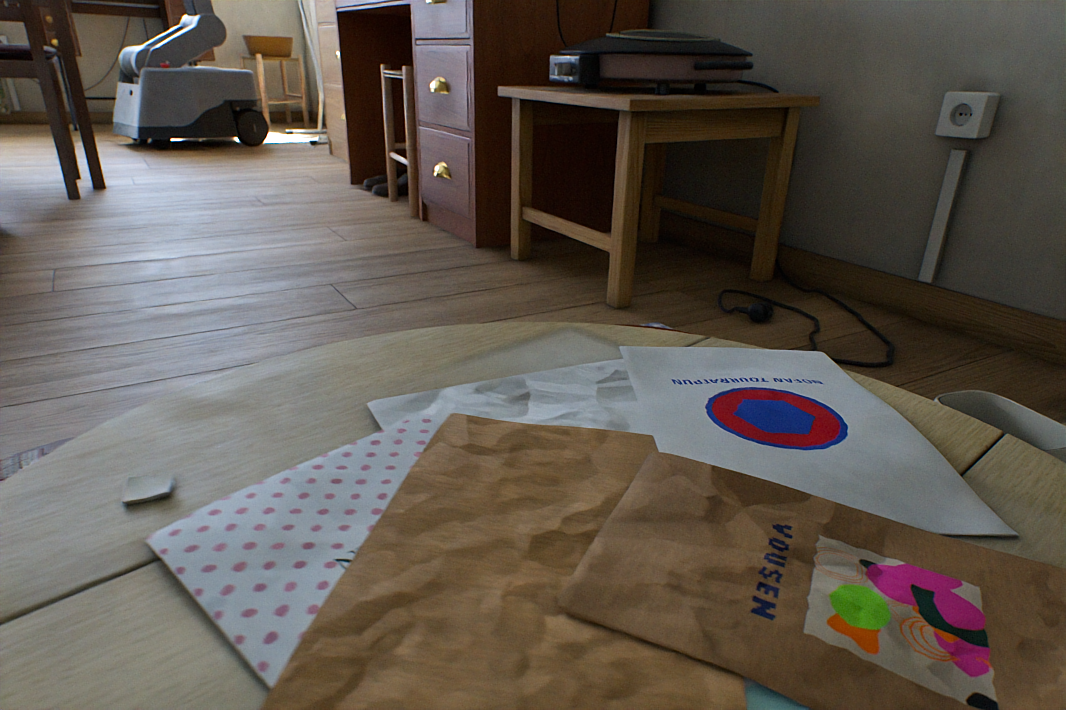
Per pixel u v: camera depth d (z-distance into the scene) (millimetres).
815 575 356
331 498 410
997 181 1310
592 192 2077
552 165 1977
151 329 1328
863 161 1526
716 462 453
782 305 1526
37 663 310
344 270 1717
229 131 3671
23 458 855
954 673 311
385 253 1873
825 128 1590
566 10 1839
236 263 1749
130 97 3520
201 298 1499
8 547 379
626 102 1309
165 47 3523
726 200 1879
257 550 367
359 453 455
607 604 328
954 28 1328
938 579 365
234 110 3900
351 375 587
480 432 483
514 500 408
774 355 642
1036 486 456
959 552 387
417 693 287
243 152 3610
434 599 334
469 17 1738
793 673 297
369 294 1551
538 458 453
